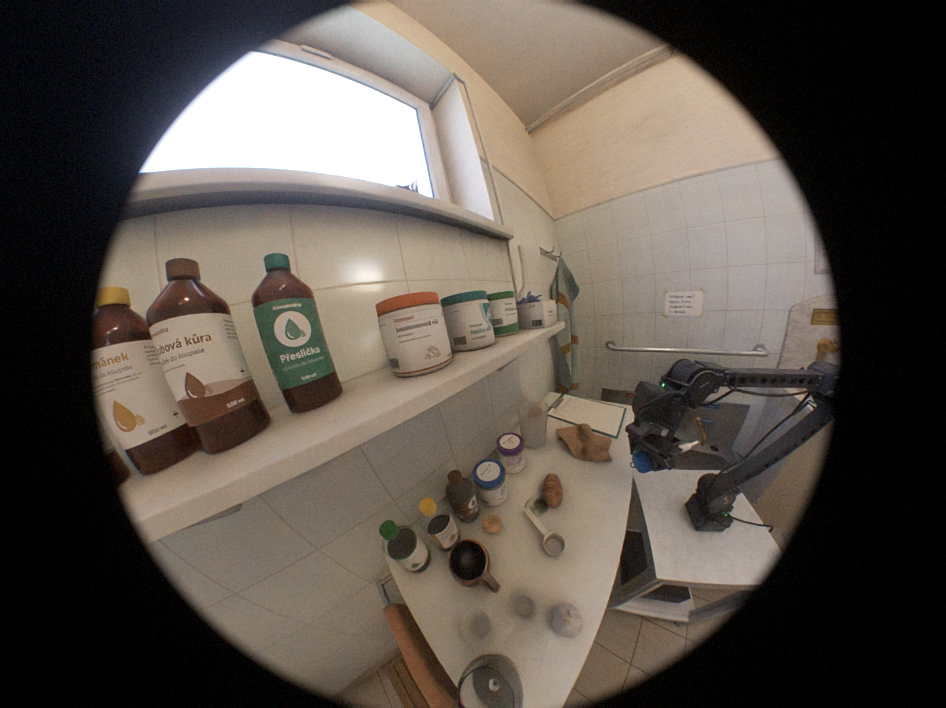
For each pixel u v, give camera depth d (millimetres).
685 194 437
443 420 423
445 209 332
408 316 190
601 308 1014
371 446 298
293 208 176
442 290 400
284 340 130
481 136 446
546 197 941
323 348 170
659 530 260
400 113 388
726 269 421
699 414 647
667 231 579
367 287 282
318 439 98
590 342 1141
